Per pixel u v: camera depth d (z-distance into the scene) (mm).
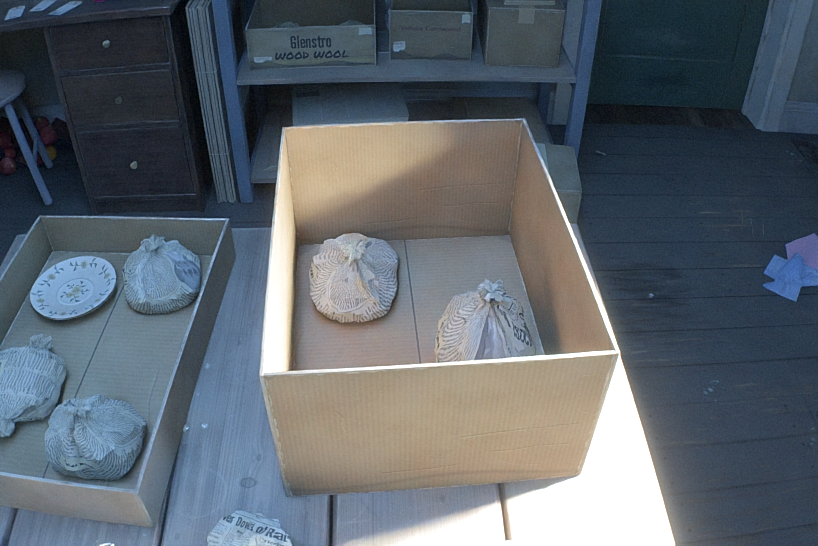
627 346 2006
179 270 938
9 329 916
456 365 631
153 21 1985
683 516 1593
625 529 722
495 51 2234
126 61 2062
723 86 3002
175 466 788
